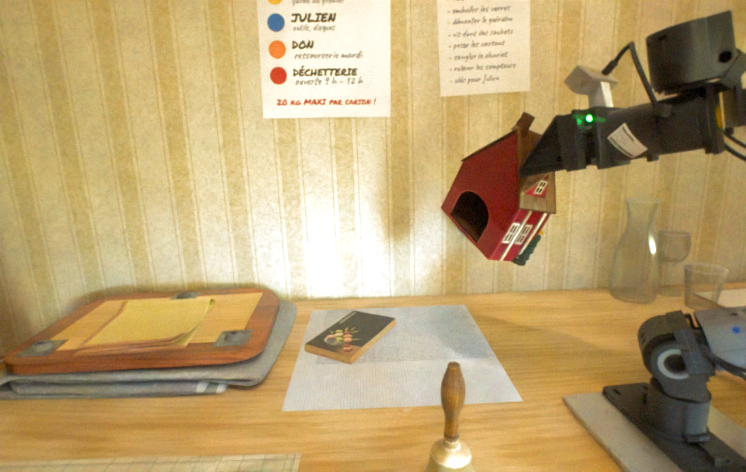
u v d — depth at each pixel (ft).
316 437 1.802
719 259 3.444
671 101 1.422
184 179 3.236
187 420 1.939
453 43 3.031
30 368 2.107
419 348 2.542
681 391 1.525
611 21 3.011
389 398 2.057
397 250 3.389
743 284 3.353
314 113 3.133
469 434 1.784
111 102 3.097
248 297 2.952
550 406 1.944
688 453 1.528
